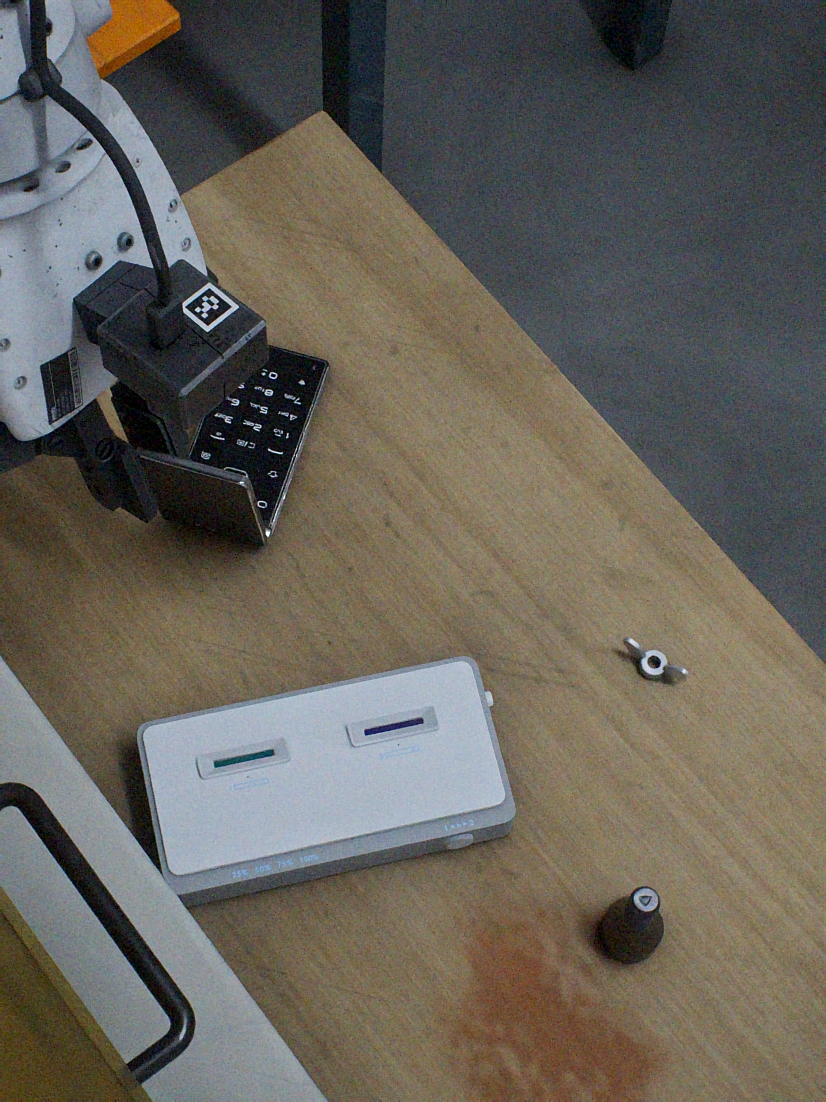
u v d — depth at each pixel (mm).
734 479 1937
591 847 844
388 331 944
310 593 888
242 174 978
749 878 841
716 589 895
